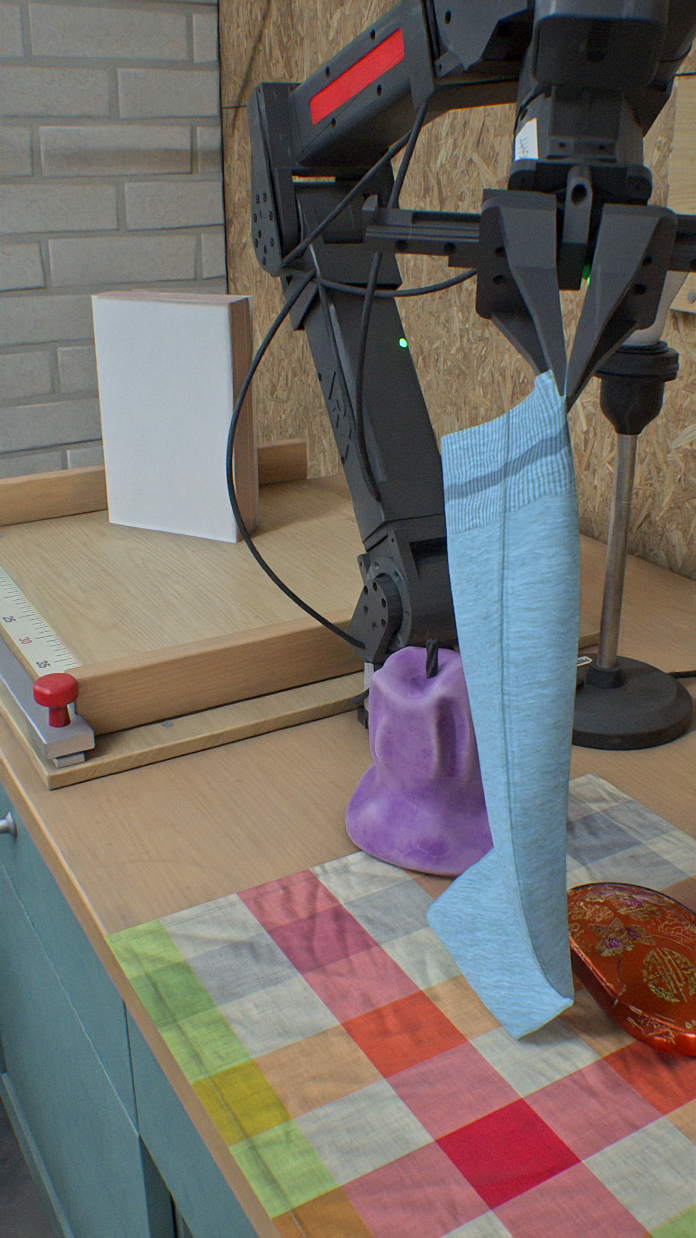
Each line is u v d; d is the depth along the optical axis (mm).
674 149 944
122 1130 732
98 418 1786
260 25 1561
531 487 416
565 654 423
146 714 744
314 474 1681
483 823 614
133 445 1106
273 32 1533
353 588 981
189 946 557
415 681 595
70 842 642
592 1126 451
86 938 706
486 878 513
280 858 628
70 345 1727
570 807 675
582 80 422
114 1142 766
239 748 744
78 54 1588
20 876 884
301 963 545
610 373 696
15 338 1678
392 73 597
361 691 795
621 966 509
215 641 765
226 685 769
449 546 460
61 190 1640
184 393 1061
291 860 627
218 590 977
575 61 410
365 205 458
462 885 525
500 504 430
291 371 1682
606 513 1137
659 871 614
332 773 714
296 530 1130
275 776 711
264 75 1579
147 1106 651
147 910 584
